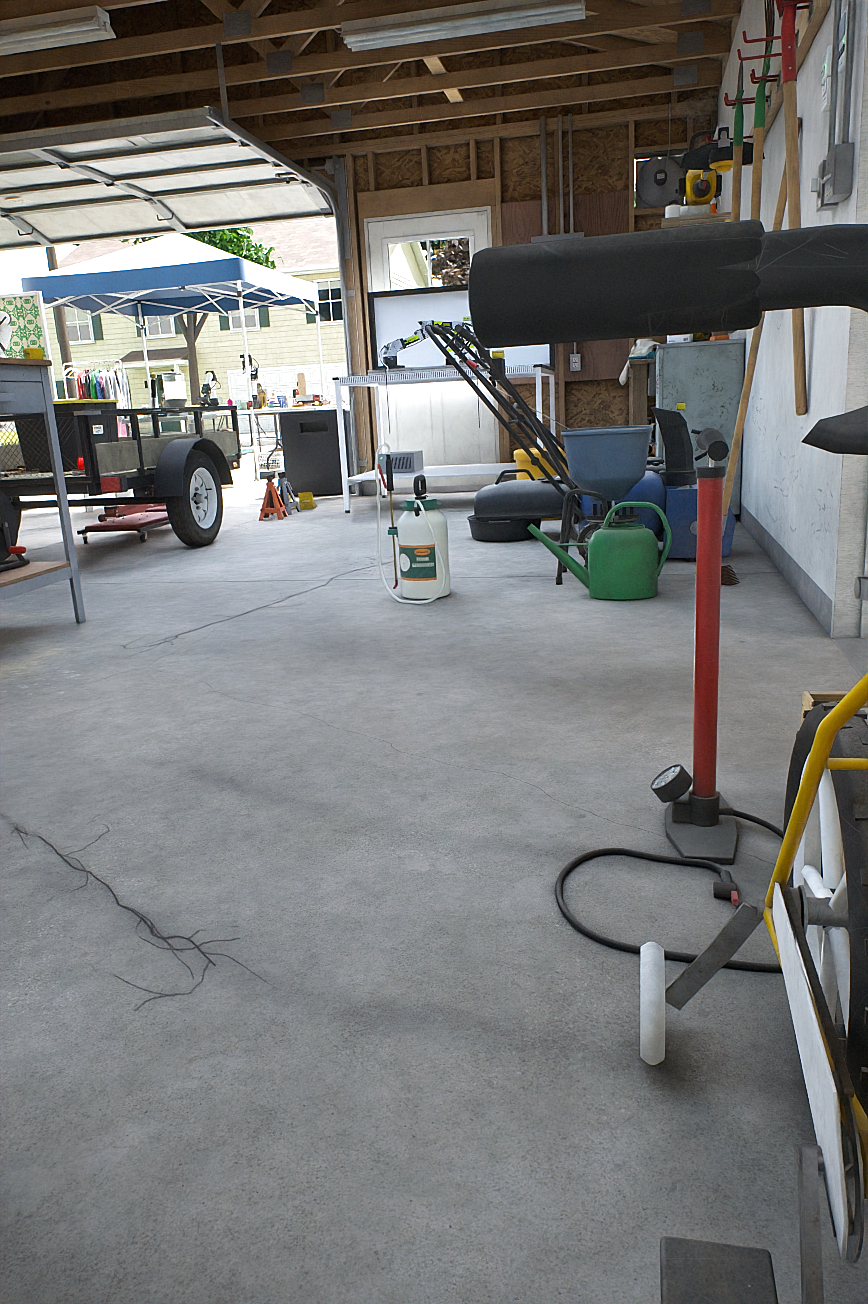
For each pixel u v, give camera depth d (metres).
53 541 5.801
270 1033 1.079
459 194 6.939
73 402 4.944
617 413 7.195
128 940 1.290
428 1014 1.097
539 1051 1.024
